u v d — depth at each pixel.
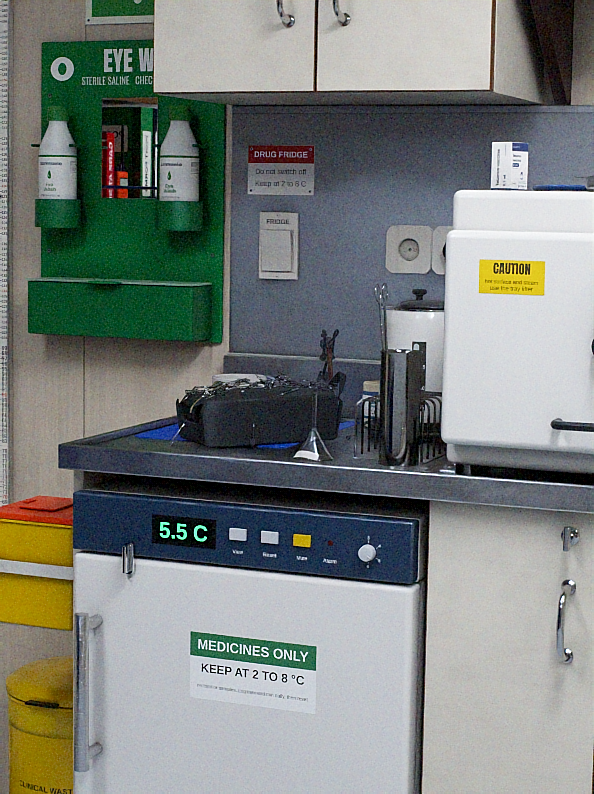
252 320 3.113
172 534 2.526
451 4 2.591
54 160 3.134
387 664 2.420
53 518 2.671
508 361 2.296
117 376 3.231
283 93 2.729
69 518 2.666
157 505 2.532
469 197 2.338
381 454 2.457
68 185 3.148
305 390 2.725
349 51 2.660
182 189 3.048
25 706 3.010
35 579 2.702
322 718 2.466
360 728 2.445
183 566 2.528
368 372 3.016
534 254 2.269
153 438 2.742
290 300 3.081
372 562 2.413
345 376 2.782
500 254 2.286
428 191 2.965
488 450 2.363
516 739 2.382
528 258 2.272
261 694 2.498
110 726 2.600
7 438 3.319
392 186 2.988
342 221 3.029
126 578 2.564
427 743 2.432
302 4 2.681
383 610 2.414
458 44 2.594
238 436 2.649
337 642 2.445
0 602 2.732
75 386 3.268
